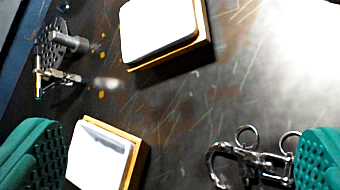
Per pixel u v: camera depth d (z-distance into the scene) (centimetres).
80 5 57.3
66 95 55.2
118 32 48.9
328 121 27.7
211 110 35.6
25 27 63.8
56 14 62.5
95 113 49.1
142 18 42.1
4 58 64.1
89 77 51.7
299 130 29.1
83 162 44.1
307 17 30.5
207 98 36.2
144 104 42.6
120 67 47.1
